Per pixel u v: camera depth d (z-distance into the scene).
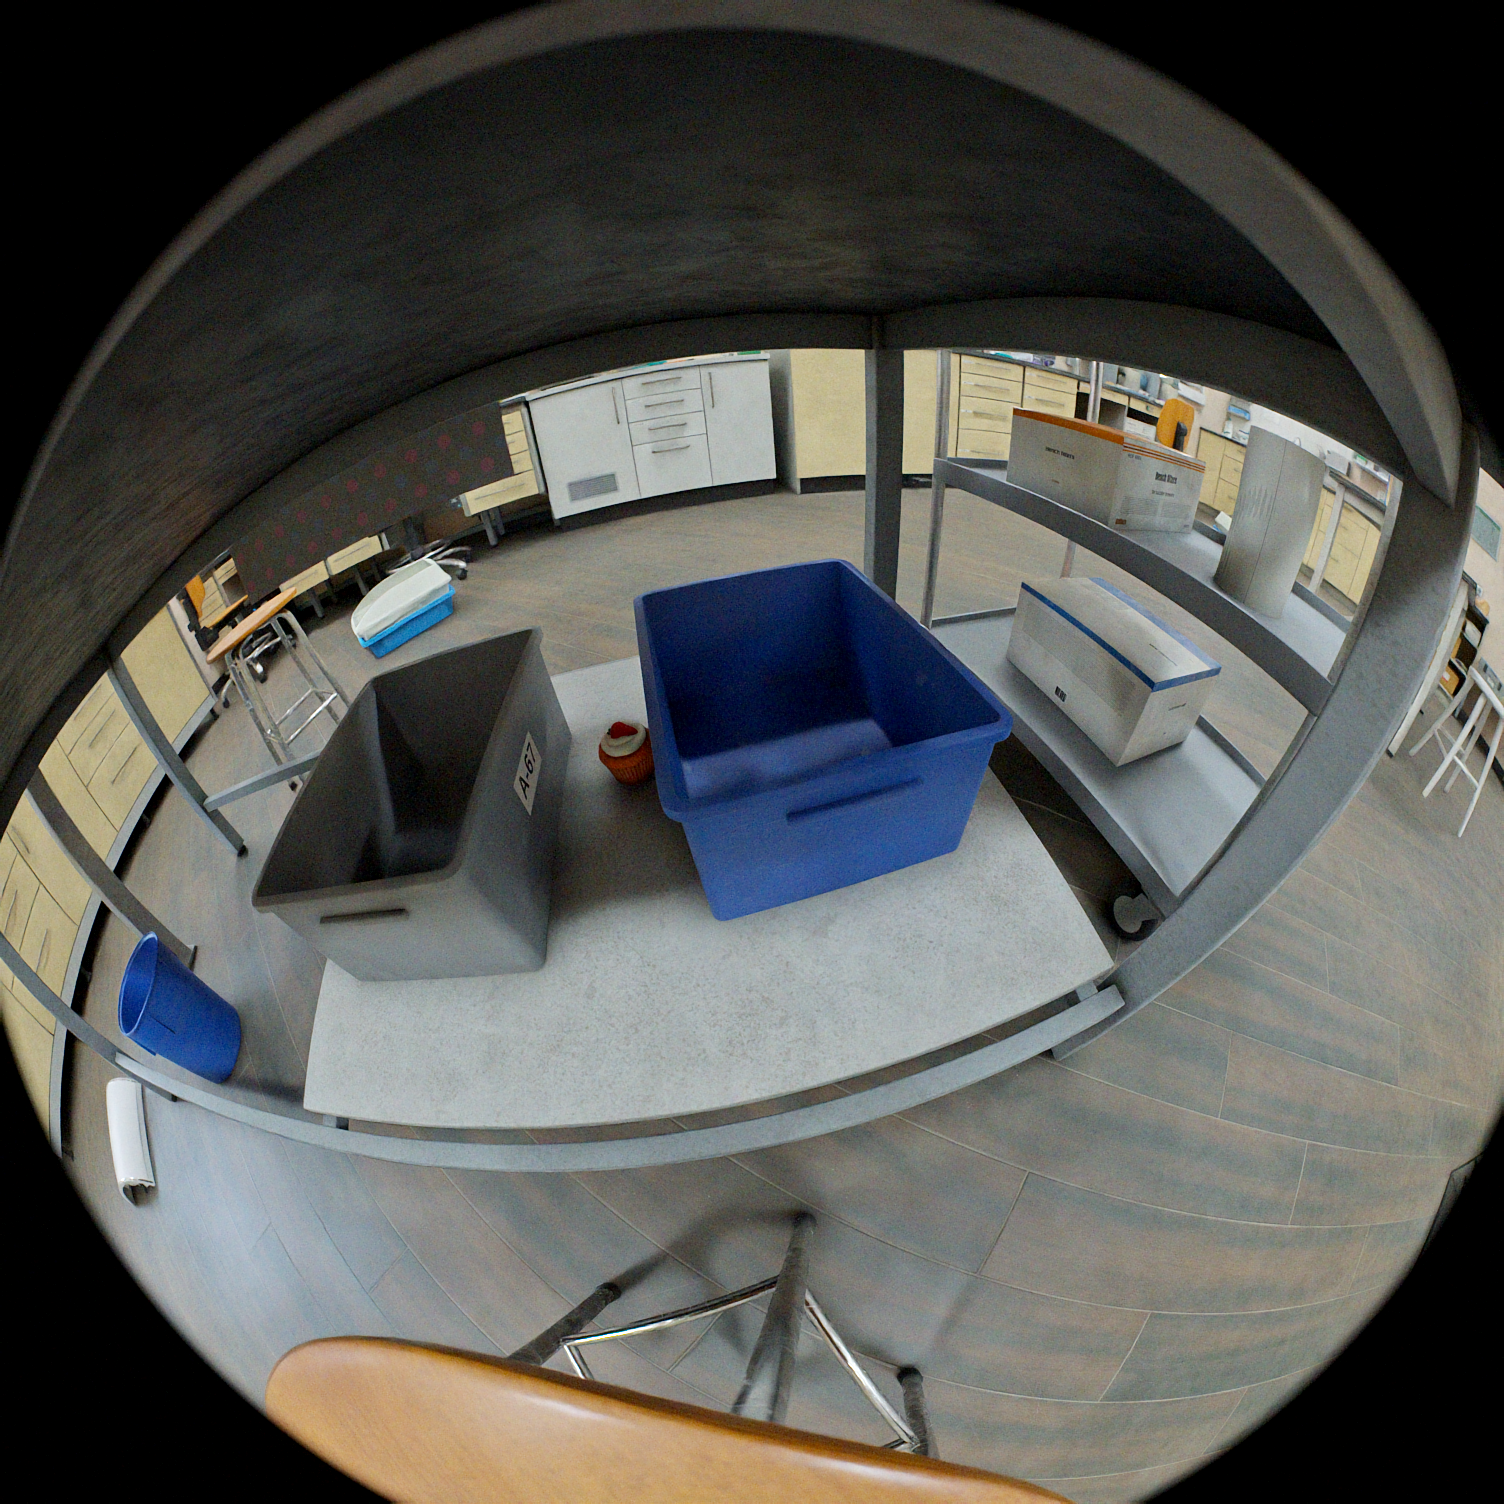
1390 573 0.085
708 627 0.661
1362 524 1.405
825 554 1.741
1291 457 0.232
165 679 1.134
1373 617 0.107
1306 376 0.083
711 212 0.139
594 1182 0.460
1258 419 2.229
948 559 1.685
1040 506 0.550
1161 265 0.097
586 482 2.186
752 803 0.349
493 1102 0.343
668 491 2.336
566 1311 0.325
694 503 2.465
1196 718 0.680
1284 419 1.913
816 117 0.053
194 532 0.315
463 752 0.676
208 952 0.632
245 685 1.824
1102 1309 0.257
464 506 2.019
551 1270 0.366
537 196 0.082
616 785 0.619
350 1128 0.454
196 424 0.083
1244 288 0.066
